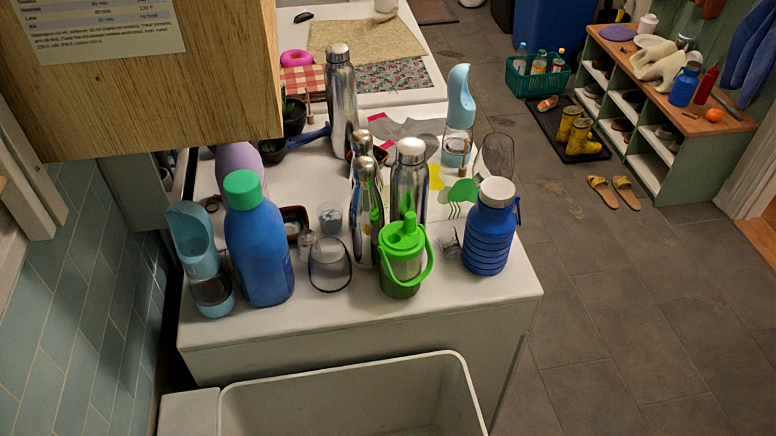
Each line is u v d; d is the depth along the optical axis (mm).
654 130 2632
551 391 1935
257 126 638
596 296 2236
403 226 941
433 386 1159
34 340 631
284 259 942
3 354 567
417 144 900
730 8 2391
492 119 3131
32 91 554
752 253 2409
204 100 600
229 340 957
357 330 1005
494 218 966
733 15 2379
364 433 1250
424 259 1088
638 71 2564
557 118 3136
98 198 875
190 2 521
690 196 2603
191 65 568
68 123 589
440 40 3814
